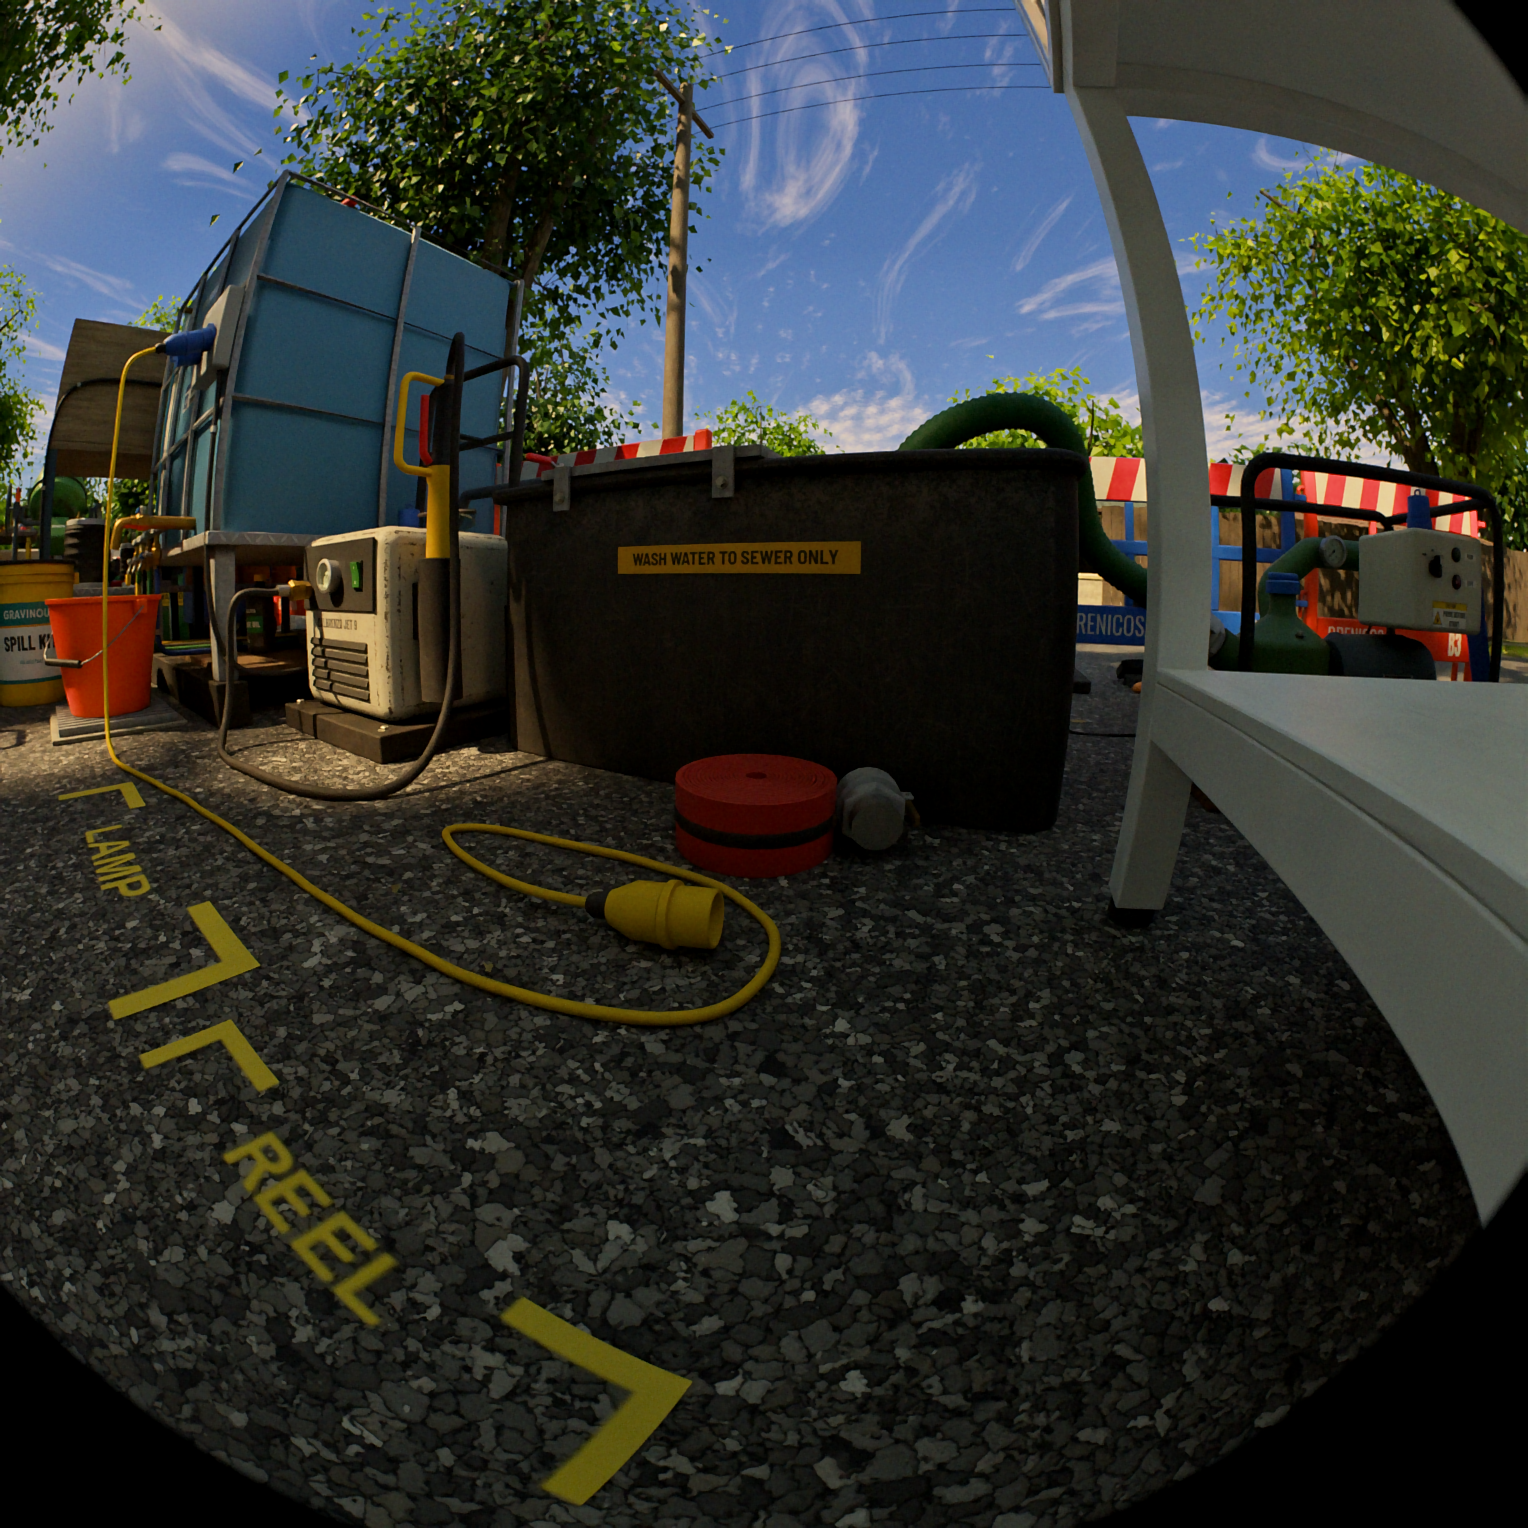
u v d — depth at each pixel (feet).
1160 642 1.253
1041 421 2.464
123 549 5.189
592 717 2.949
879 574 2.265
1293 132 0.807
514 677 3.190
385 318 4.088
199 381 2.973
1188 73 0.894
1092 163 1.232
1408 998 0.181
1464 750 0.324
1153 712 1.258
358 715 3.189
